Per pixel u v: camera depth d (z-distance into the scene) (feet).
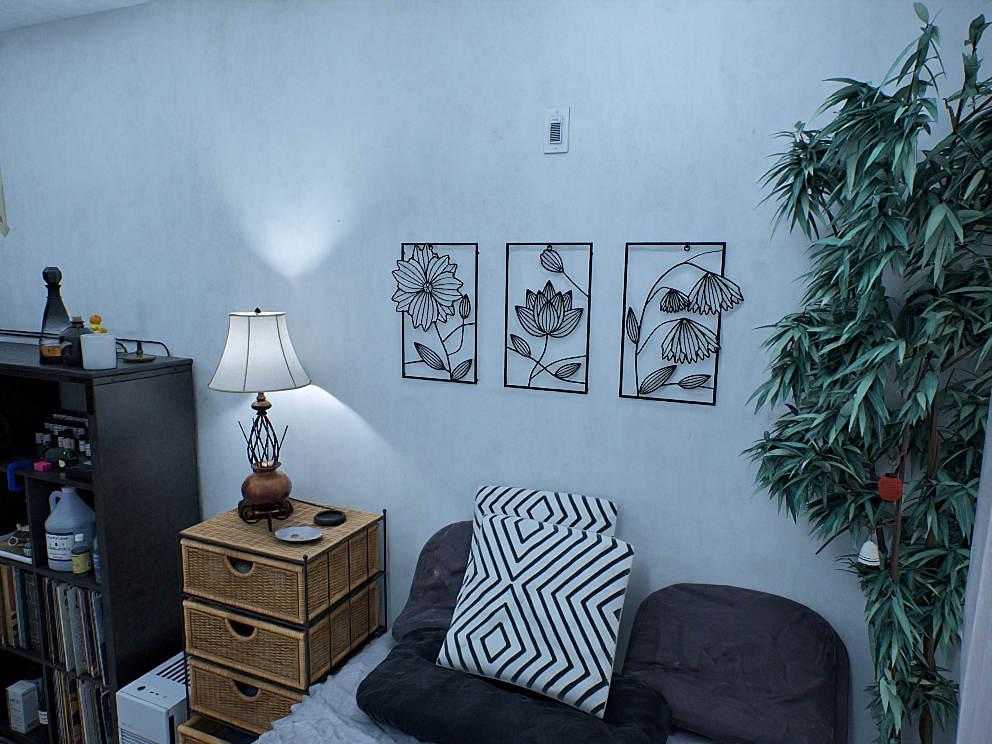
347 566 6.715
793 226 5.046
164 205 8.035
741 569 5.880
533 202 6.189
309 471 7.691
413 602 6.646
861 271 4.286
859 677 5.610
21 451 8.474
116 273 8.522
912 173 3.986
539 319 6.320
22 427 8.734
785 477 5.314
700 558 6.013
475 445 6.777
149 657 7.847
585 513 5.999
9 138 8.996
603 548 5.469
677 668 5.491
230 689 6.649
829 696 5.189
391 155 6.715
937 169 4.631
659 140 5.672
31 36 8.561
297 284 7.400
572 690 5.095
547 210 6.146
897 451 5.272
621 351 6.010
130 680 7.634
